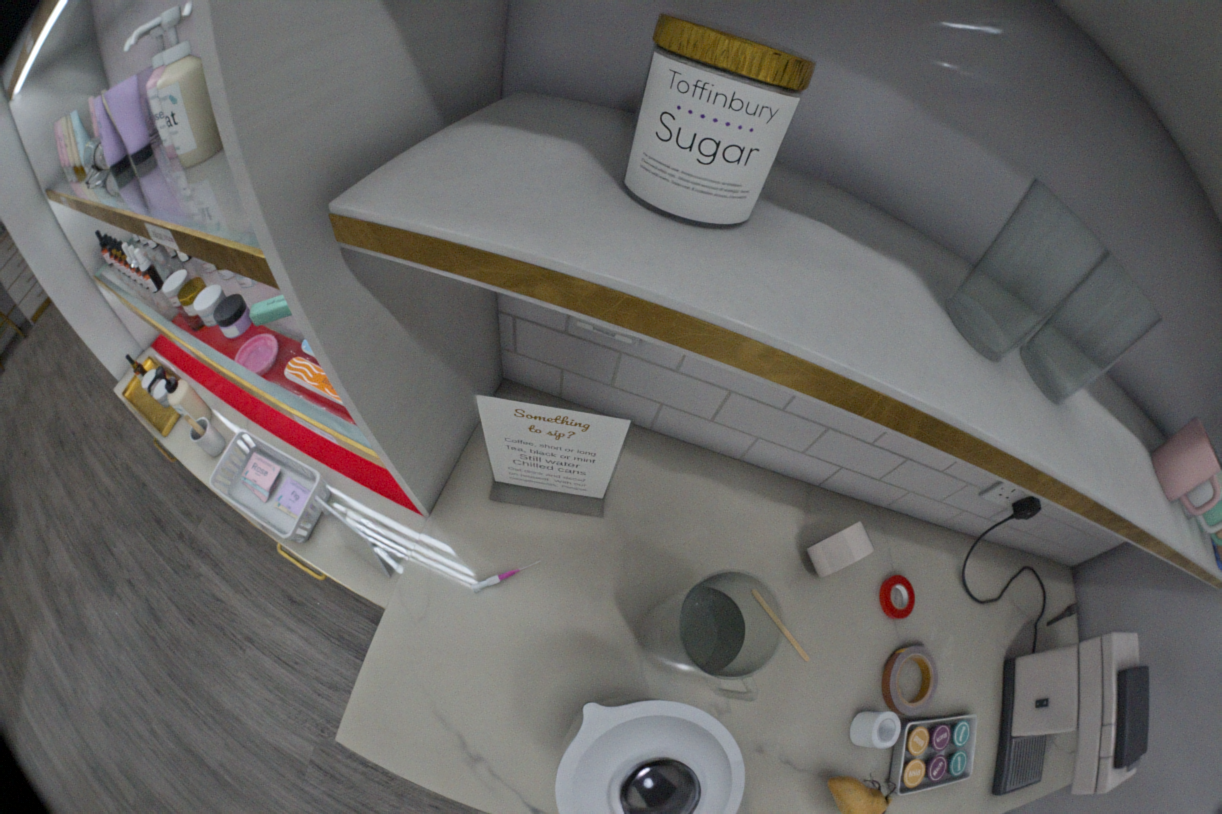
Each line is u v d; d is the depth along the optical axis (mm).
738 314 172
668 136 170
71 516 695
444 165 203
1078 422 213
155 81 153
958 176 254
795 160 301
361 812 691
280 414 663
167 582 841
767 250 209
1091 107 145
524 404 386
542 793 340
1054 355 263
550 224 183
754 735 420
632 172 200
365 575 559
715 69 141
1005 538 635
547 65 282
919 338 200
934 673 472
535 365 603
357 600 1101
